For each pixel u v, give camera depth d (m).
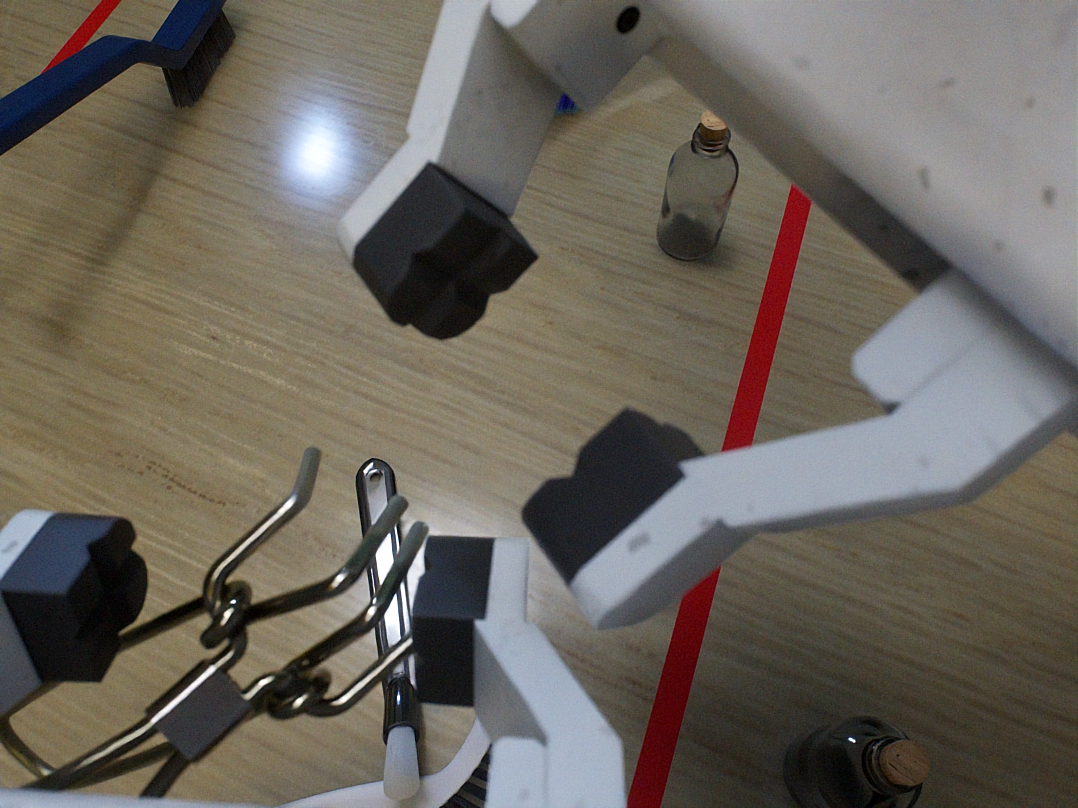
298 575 0.425
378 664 0.116
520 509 0.439
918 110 0.063
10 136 0.420
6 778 0.383
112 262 0.517
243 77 0.589
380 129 0.564
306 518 0.439
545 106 0.112
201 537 0.435
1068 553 0.424
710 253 0.513
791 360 0.478
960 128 0.061
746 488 0.073
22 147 0.562
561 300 0.499
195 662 0.406
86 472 0.453
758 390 0.469
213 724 0.106
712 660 0.403
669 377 0.474
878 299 0.496
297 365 0.481
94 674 0.111
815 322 0.490
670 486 0.077
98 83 0.473
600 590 0.079
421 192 0.099
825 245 0.515
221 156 0.555
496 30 0.100
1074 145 0.057
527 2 0.094
